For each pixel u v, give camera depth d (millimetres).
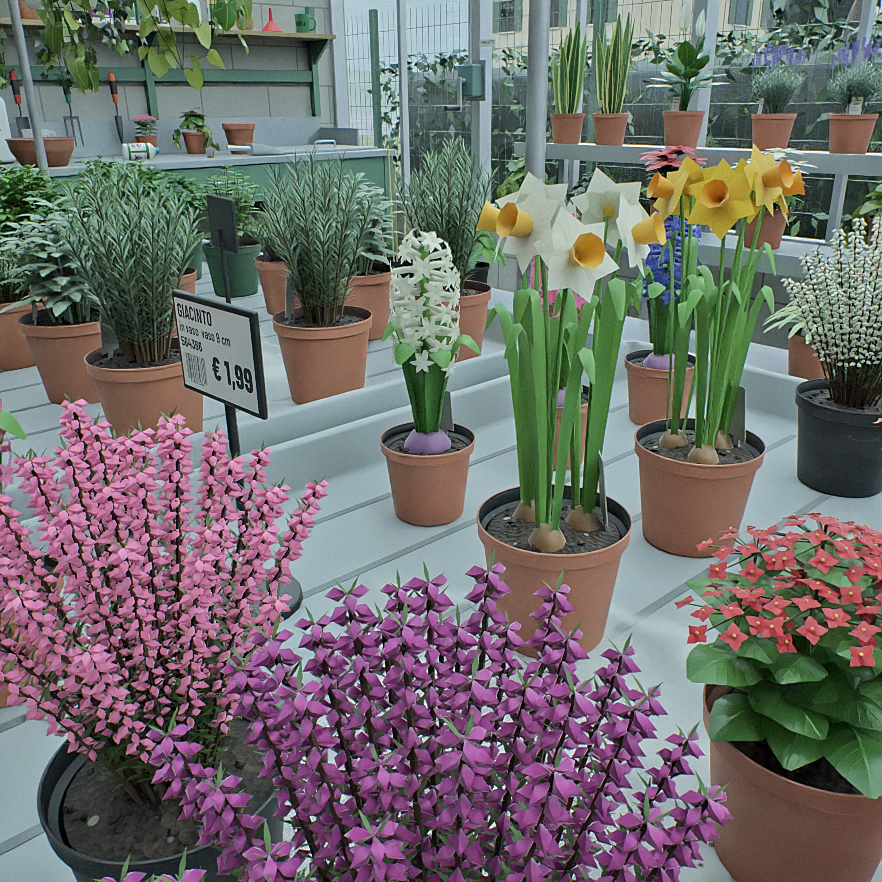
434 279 720
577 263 468
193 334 592
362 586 195
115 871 326
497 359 1113
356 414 977
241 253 1666
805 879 391
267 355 1309
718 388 683
